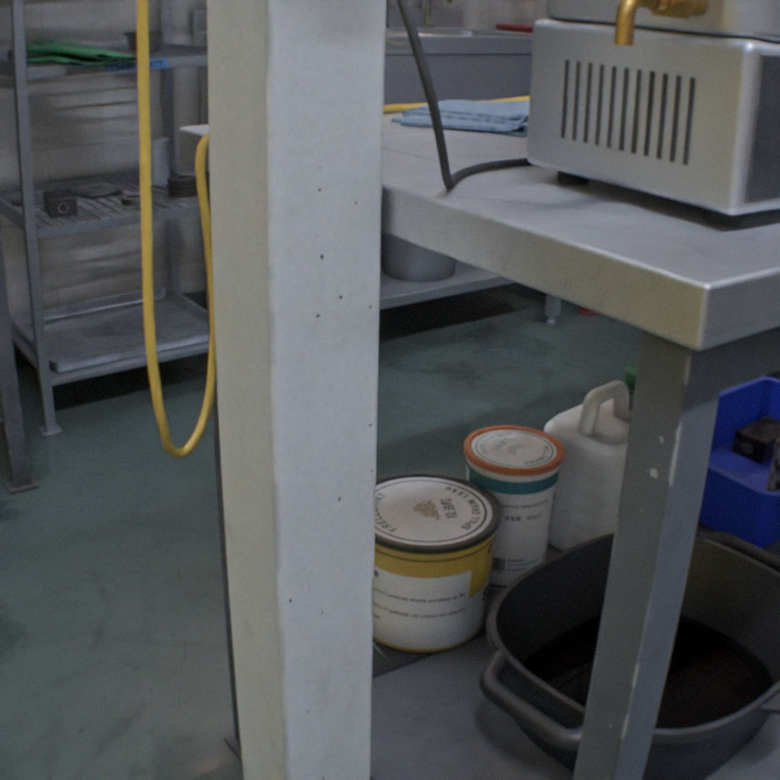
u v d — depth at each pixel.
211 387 1.028
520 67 2.663
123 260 2.792
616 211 0.680
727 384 0.611
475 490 1.293
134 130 2.679
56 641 1.554
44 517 1.927
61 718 1.380
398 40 2.393
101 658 1.521
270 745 0.903
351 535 0.834
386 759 1.047
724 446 1.798
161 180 2.571
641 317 0.560
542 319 3.164
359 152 0.714
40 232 2.118
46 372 2.235
